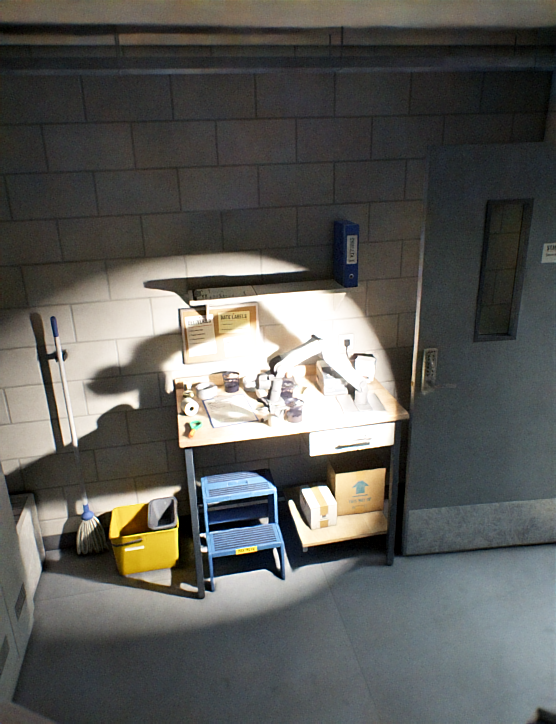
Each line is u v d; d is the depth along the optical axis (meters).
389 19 2.074
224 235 2.761
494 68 2.411
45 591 2.865
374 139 2.751
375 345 3.139
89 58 2.041
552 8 1.986
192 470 2.522
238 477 3.015
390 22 2.125
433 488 2.880
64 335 2.768
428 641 2.505
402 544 3.022
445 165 2.320
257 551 3.101
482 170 2.342
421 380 2.657
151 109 2.506
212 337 2.908
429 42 2.577
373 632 2.561
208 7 1.812
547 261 2.508
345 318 3.045
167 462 3.123
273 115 2.619
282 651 2.479
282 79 2.574
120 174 2.571
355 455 3.099
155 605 2.754
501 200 2.390
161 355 2.905
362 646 2.491
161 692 2.309
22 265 2.618
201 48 2.464
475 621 2.602
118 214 2.628
